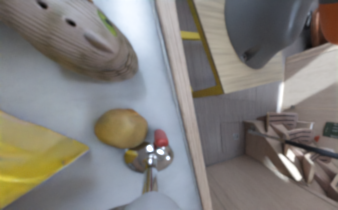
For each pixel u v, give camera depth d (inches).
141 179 7.43
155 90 6.69
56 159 3.88
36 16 2.65
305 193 33.85
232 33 14.38
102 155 6.00
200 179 9.64
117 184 6.71
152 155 6.54
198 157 8.97
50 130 4.70
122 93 5.87
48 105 4.64
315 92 54.06
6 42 3.84
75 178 5.61
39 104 4.51
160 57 6.45
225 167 46.22
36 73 4.31
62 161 3.99
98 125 4.85
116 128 5.00
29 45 4.09
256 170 45.09
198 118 39.03
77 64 3.49
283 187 36.00
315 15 55.51
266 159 48.36
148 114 6.78
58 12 2.78
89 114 5.37
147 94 6.51
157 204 2.96
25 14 2.58
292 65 59.32
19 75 4.12
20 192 2.95
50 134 4.54
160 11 5.53
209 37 13.48
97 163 5.96
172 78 6.91
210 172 42.23
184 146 8.68
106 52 3.51
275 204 29.43
